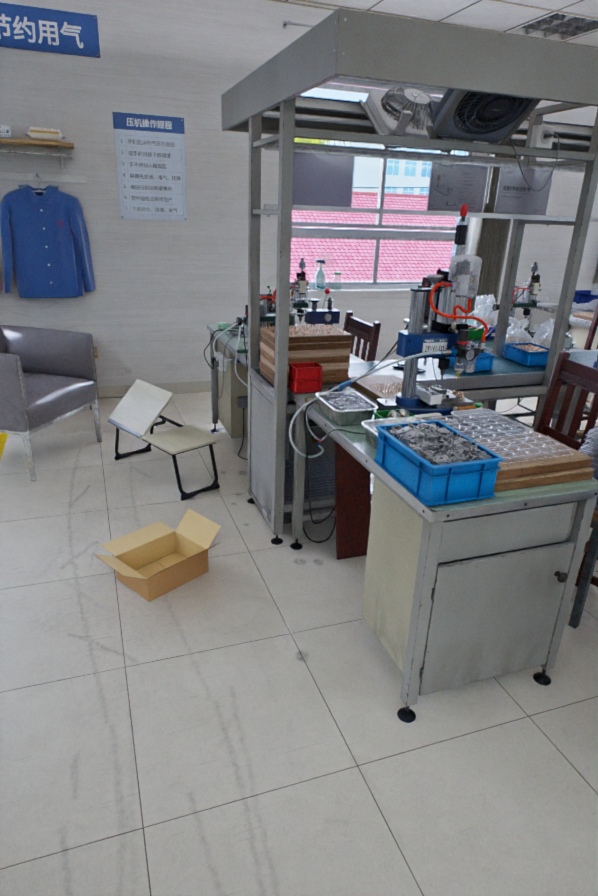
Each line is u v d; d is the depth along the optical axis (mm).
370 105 2825
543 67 1862
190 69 4174
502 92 1848
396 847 1475
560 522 1772
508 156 5101
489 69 1808
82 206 4266
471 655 1832
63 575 2506
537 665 1964
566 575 1794
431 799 1600
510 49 1807
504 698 1948
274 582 2512
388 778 1655
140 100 4143
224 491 3307
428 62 1741
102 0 3868
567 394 2606
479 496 1612
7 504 3076
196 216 4545
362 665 2067
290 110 2122
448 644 1778
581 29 4604
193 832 1492
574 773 1691
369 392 2487
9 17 3740
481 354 3065
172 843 1465
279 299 2367
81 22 3869
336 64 1661
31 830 1483
